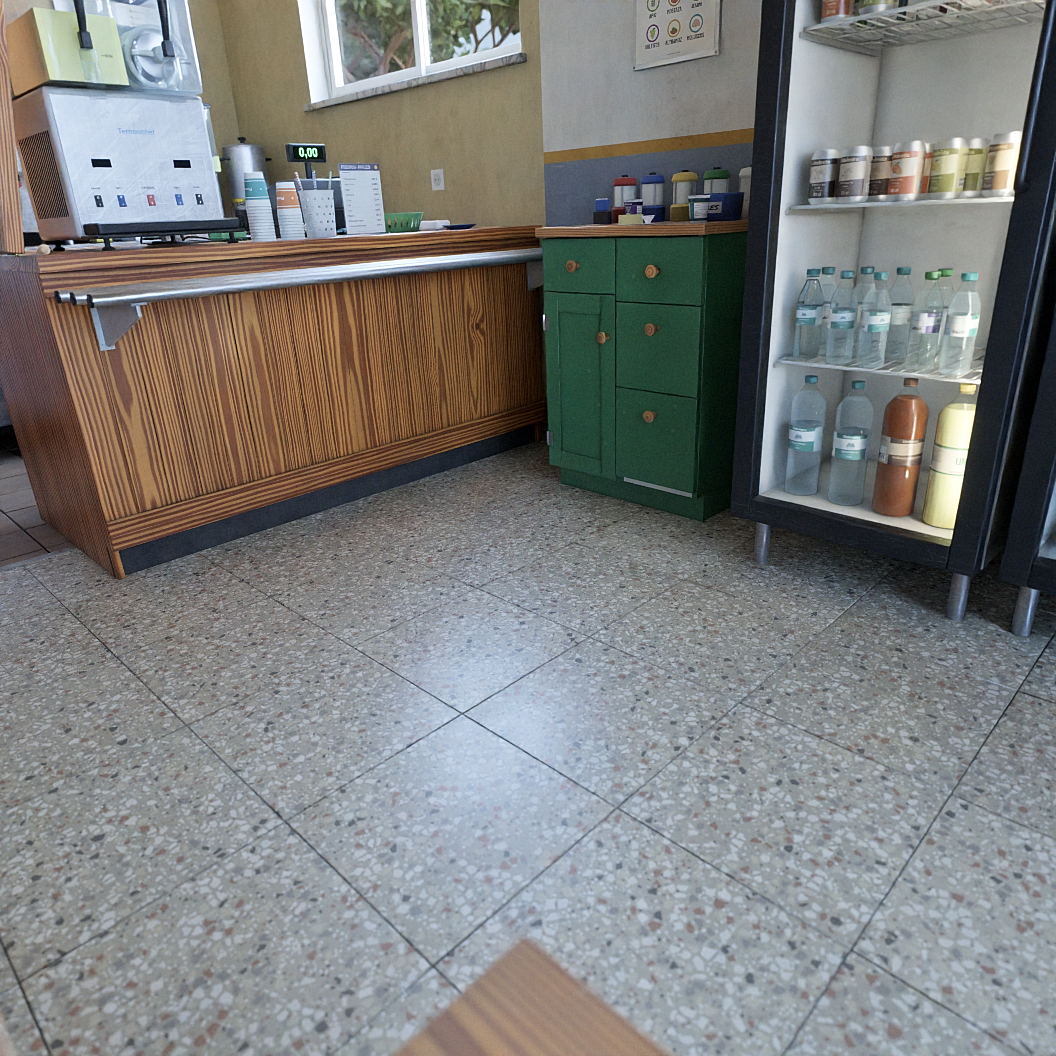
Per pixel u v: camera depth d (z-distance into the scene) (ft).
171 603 6.849
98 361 6.711
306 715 5.204
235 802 4.449
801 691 5.217
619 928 3.559
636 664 5.613
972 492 5.345
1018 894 3.638
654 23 8.101
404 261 8.286
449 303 9.308
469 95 10.262
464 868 3.924
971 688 5.168
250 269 7.435
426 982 3.351
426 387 9.360
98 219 6.876
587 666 5.615
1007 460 5.370
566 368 8.554
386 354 8.833
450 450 10.053
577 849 4.011
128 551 7.407
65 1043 3.165
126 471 7.095
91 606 6.862
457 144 10.683
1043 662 5.414
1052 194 4.612
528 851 4.011
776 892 3.707
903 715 4.929
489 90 9.997
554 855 3.979
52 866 4.055
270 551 7.845
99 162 6.776
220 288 6.187
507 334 10.113
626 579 6.908
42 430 7.695
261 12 12.942
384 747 4.853
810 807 4.218
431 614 6.453
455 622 6.308
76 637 6.349
